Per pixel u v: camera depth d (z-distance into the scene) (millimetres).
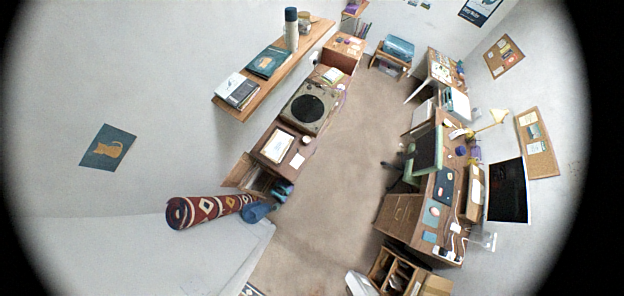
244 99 492
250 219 1018
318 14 954
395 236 855
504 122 689
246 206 1121
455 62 1542
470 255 515
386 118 1929
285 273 1137
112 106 233
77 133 170
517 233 309
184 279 298
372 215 1370
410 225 789
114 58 199
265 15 550
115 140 262
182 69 375
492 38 947
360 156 1701
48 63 89
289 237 1322
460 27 1244
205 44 400
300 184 1588
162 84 338
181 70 373
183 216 468
